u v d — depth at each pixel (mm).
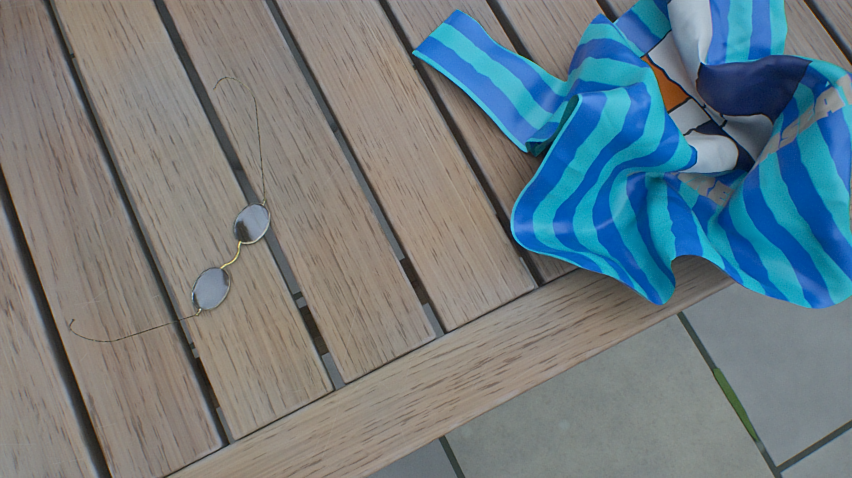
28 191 423
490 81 437
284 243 417
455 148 436
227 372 394
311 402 394
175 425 386
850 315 1172
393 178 429
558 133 380
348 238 418
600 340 404
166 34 455
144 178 426
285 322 403
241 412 388
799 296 373
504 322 405
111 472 379
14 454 380
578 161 364
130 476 379
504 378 396
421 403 392
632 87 351
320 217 422
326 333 402
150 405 389
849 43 464
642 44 453
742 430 1116
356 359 398
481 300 409
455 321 405
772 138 381
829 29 472
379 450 384
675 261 418
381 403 391
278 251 1183
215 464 381
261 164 401
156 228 417
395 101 444
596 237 419
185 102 441
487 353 400
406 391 393
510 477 1089
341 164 432
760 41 427
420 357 399
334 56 452
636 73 368
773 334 1160
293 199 425
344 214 423
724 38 431
